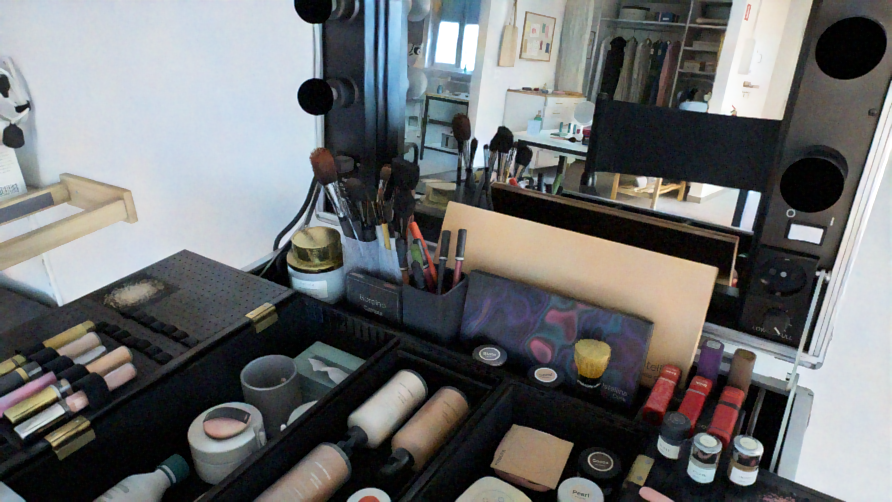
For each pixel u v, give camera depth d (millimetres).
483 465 605
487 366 655
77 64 1315
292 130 1100
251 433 644
